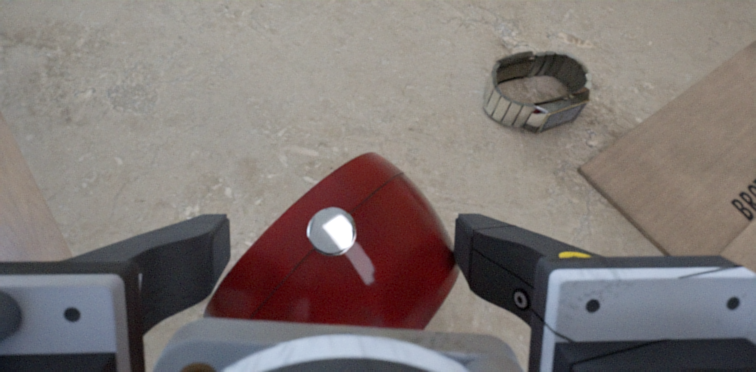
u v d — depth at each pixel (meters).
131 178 0.243
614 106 0.287
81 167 0.246
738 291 0.083
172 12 0.320
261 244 0.131
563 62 0.287
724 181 0.253
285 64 0.296
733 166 0.259
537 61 0.284
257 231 0.229
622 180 0.250
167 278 0.121
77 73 0.284
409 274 0.135
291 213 0.134
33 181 1.042
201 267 0.129
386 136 0.266
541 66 0.292
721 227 0.236
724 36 0.330
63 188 0.238
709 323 0.084
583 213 0.242
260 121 0.268
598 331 0.083
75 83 0.279
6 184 1.034
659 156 0.261
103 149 0.253
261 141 0.260
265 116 0.271
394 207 0.144
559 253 0.117
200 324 0.062
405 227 0.142
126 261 0.084
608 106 0.286
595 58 0.311
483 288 0.135
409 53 0.306
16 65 0.286
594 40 0.321
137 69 0.288
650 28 0.331
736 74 0.302
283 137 0.262
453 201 0.243
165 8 0.322
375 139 0.264
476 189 0.248
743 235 0.234
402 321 0.130
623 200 0.243
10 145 1.094
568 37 0.322
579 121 0.278
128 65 0.290
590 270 0.084
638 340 0.083
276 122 0.268
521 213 0.241
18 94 0.272
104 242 0.222
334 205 0.136
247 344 0.059
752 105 0.287
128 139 0.257
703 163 0.259
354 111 0.276
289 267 0.127
